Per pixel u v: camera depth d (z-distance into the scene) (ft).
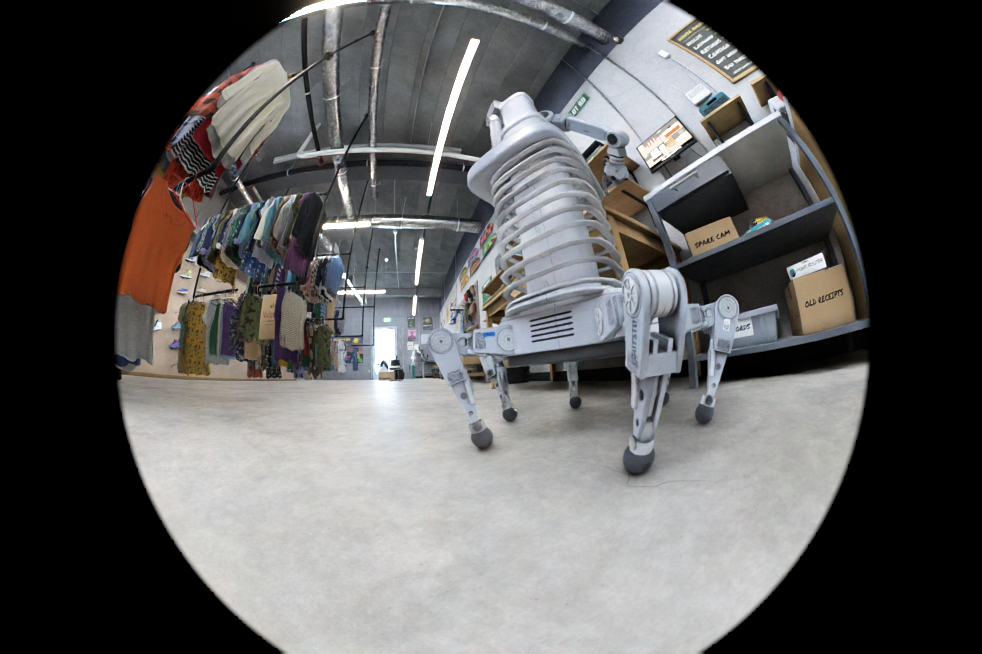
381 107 6.512
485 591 0.310
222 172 1.184
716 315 0.989
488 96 6.985
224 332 3.751
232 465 0.563
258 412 2.008
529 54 4.430
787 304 1.228
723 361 0.969
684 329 0.605
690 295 3.179
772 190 1.083
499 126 2.347
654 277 0.610
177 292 3.695
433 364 34.478
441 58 4.470
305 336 8.446
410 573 0.355
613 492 0.694
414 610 0.226
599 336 1.142
